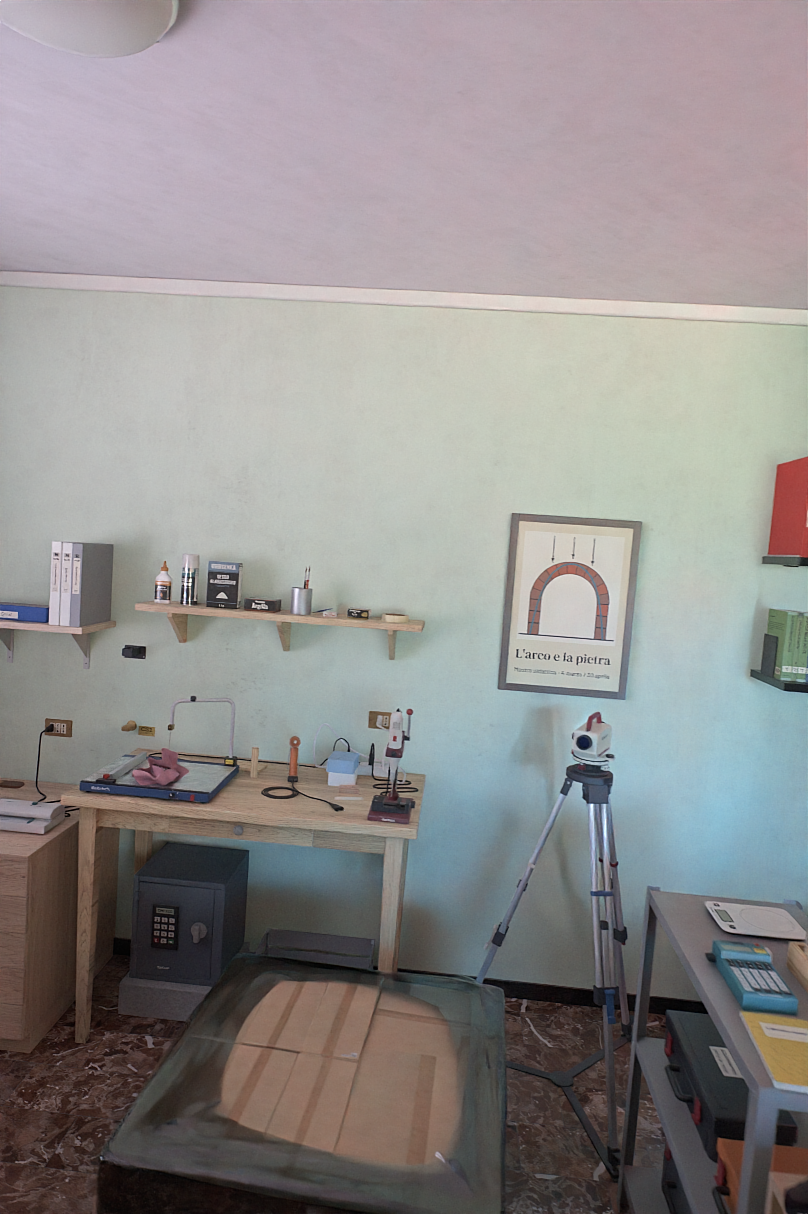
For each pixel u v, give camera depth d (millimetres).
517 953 3157
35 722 3243
